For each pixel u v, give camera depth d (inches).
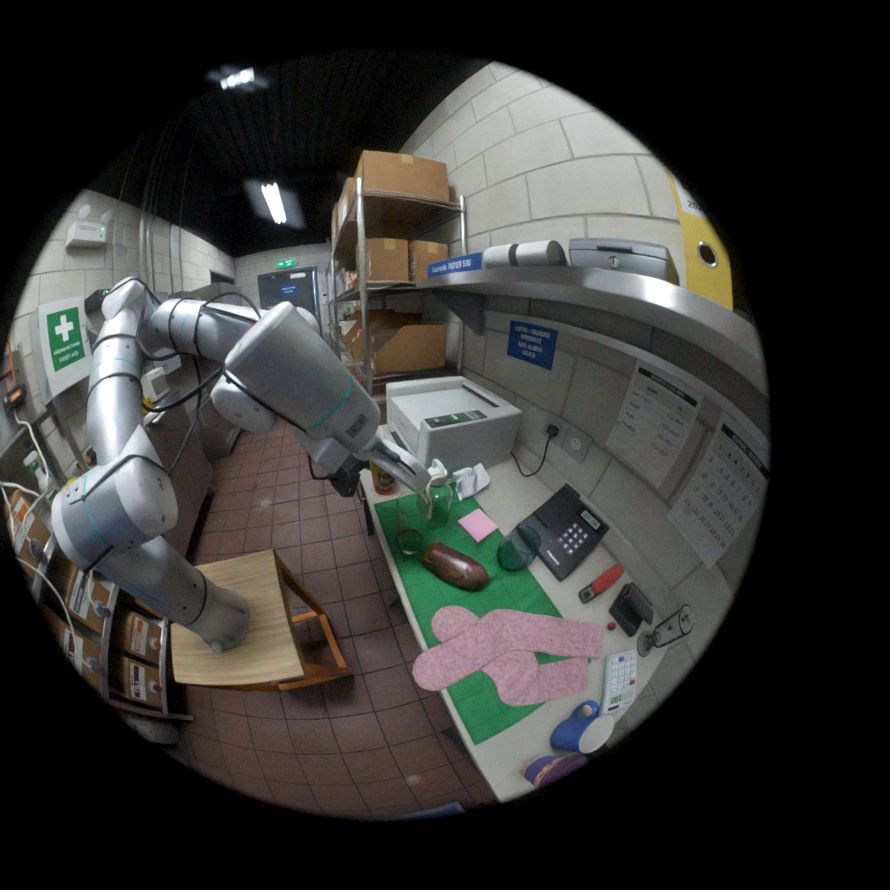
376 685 22.50
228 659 9.31
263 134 29.63
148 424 32.43
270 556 18.97
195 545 43.80
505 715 5.27
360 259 25.47
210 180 43.23
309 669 11.20
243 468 73.07
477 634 11.19
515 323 24.63
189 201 37.43
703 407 4.91
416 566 17.16
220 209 67.03
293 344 7.48
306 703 18.18
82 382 17.33
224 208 71.25
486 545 18.23
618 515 14.10
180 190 27.89
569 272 8.33
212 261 76.60
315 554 46.49
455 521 20.99
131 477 5.51
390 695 20.76
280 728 12.32
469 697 7.31
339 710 17.79
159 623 17.73
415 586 15.57
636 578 9.84
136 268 26.91
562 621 10.18
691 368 5.55
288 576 21.35
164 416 38.77
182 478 43.07
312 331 8.41
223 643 10.10
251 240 103.04
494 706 6.20
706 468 4.64
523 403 26.98
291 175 70.04
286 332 7.18
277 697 18.06
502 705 6.08
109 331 6.23
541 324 20.59
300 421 9.54
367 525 48.78
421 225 37.50
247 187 65.48
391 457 11.04
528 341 23.46
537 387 24.02
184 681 5.62
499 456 27.01
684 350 5.84
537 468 25.13
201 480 52.30
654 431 10.20
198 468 51.95
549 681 6.34
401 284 32.92
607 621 8.36
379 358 35.66
